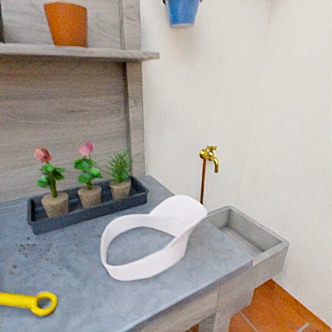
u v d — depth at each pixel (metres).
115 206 0.662
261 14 1.044
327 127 0.938
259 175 1.290
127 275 0.429
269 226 1.296
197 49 0.942
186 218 0.542
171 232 0.573
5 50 0.481
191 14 0.736
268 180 1.243
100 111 0.788
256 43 1.088
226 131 1.192
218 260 0.495
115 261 0.494
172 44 0.881
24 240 0.560
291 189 1.133
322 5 0.873
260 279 1.038
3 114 0.654
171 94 0.954
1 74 0.621
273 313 1.235
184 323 0.485
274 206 1.241
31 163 0.735
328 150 0.952
